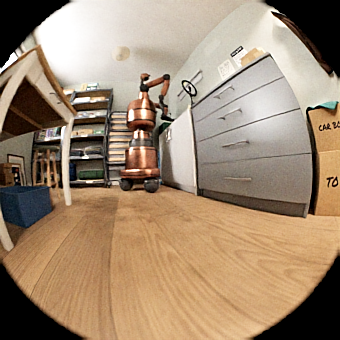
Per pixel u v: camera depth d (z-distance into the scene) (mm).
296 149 221
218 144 653
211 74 1010
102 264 169
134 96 2002
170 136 1320
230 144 520
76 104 1332
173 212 565
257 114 374
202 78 1179
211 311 53
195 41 943
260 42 267
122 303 73
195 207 616
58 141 1336
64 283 59
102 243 260
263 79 276
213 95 627
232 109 511
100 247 237
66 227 290
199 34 778
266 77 256
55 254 127
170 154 1342
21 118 208
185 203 711
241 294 67
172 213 551
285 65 218
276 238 173
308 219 140
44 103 258
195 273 160
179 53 1255
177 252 245
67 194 562
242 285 88
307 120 243
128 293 101
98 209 576
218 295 85
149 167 1140
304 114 261
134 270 172
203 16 400
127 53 971
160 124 2203
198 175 867
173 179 1288
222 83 517
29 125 325
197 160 925
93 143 1691
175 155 1216
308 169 172
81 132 1382
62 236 223
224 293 86
